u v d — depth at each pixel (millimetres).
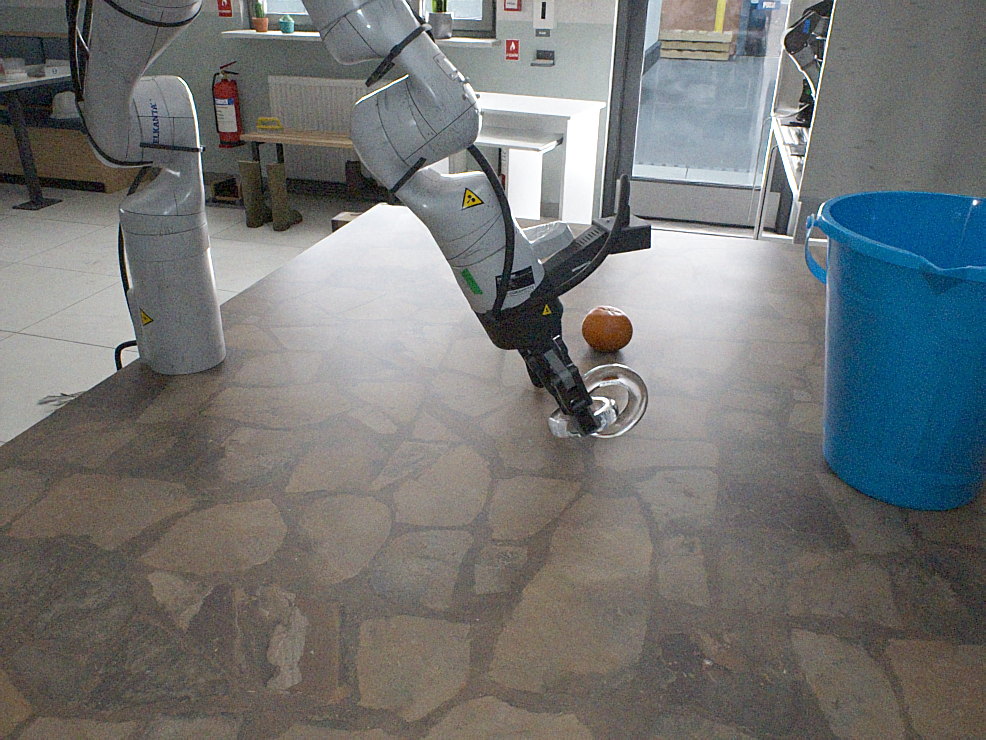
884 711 518
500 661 552
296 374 937
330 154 4826
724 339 1045
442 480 747
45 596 601
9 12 5157
